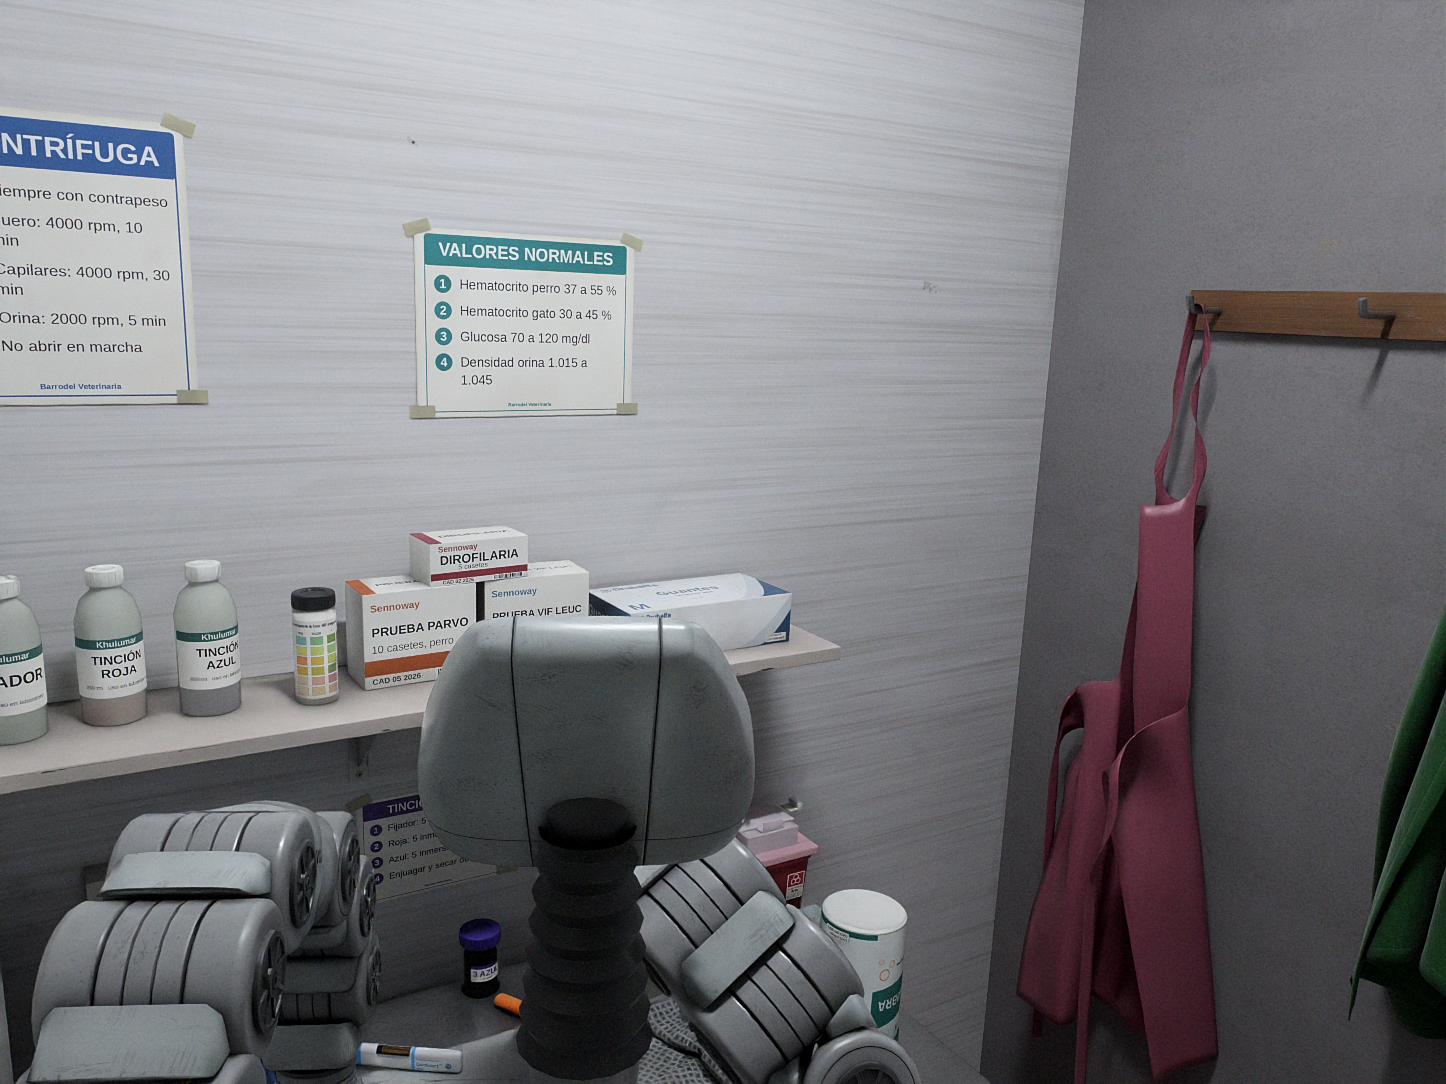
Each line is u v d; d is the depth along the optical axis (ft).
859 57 5.029
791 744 5.632
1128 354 5.590
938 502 5.817
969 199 5.519
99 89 3.588
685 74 4.614
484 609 4.310
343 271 4.080
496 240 4.343
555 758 1.681
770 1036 2.470
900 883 6.244
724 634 4.710
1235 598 5.192
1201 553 5.326
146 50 3.632
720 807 1.870
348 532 4.279
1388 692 4.628
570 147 4.425
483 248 4.323
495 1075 4.268
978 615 6.137
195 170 3.772
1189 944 5.302
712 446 5.040
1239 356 5.079
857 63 5.030
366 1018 2.852
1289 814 5.047
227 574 4.083
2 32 3.431
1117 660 5.798
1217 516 5.238
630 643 1.511
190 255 3.815
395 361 4.241
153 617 3.984
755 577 5.309
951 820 6.357
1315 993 5.009
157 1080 1.717
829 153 5.049
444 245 4.244
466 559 4.211
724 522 5.156
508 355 4.460
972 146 5.462
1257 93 4.907
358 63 3.966
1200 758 5.420
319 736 3.746
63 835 3.975
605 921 1.815
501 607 4.338
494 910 4.940
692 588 4.869
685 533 5.059
